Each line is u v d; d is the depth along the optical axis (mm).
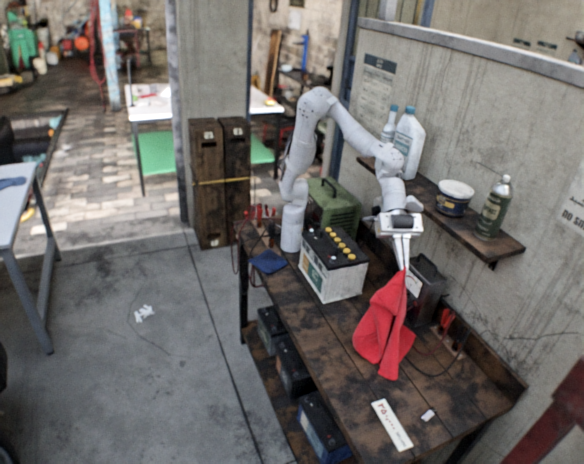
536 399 1065
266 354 2074
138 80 7985
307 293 1479
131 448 1695
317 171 4561
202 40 2531
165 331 2330
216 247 3099
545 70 887
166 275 2771
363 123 1710
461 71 1153
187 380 2054
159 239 3138
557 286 967
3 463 1332
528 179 1006
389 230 1095
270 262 1610
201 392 2000
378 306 1122
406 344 1291
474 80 1114
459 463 1347
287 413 1785
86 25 10060
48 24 10201
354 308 1430
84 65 9280
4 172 2234
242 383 2074
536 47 3105
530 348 1072
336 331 1326
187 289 2668
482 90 1094
